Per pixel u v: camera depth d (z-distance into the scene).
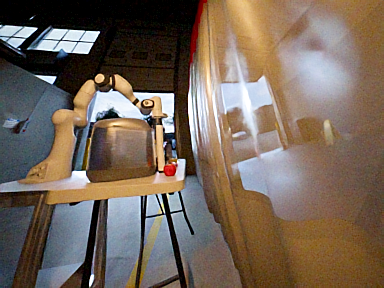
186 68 4.420
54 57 1.692
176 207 0.958
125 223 0.548
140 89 3.158
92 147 0.291
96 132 0.328
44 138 0.953
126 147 0.388
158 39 4.424
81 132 1.675
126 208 0.771
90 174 0.234
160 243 0.427
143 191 0.274
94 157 0.273
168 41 4.599
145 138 0.485
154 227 0.577
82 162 1.456
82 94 0.463
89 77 2.426
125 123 0.443
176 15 5.114
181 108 3.557
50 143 1.038
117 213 0.652
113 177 0.280
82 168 1.462
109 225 0.477
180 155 2.748
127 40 3.713
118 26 3.688
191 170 2.628
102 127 0.351
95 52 2.866
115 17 3.936
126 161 0.354
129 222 0.572
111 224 0.494
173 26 5.217
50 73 1.766
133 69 3.344
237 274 0.262
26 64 1.343
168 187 0.327
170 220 0.298
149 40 4.202
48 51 1.632
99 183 0.231
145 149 0.454
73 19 2.783
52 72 1.777
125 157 0.360
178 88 3.872
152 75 3.595
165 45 4.438
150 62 3.783
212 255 0.375
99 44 3.069
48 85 1.181
